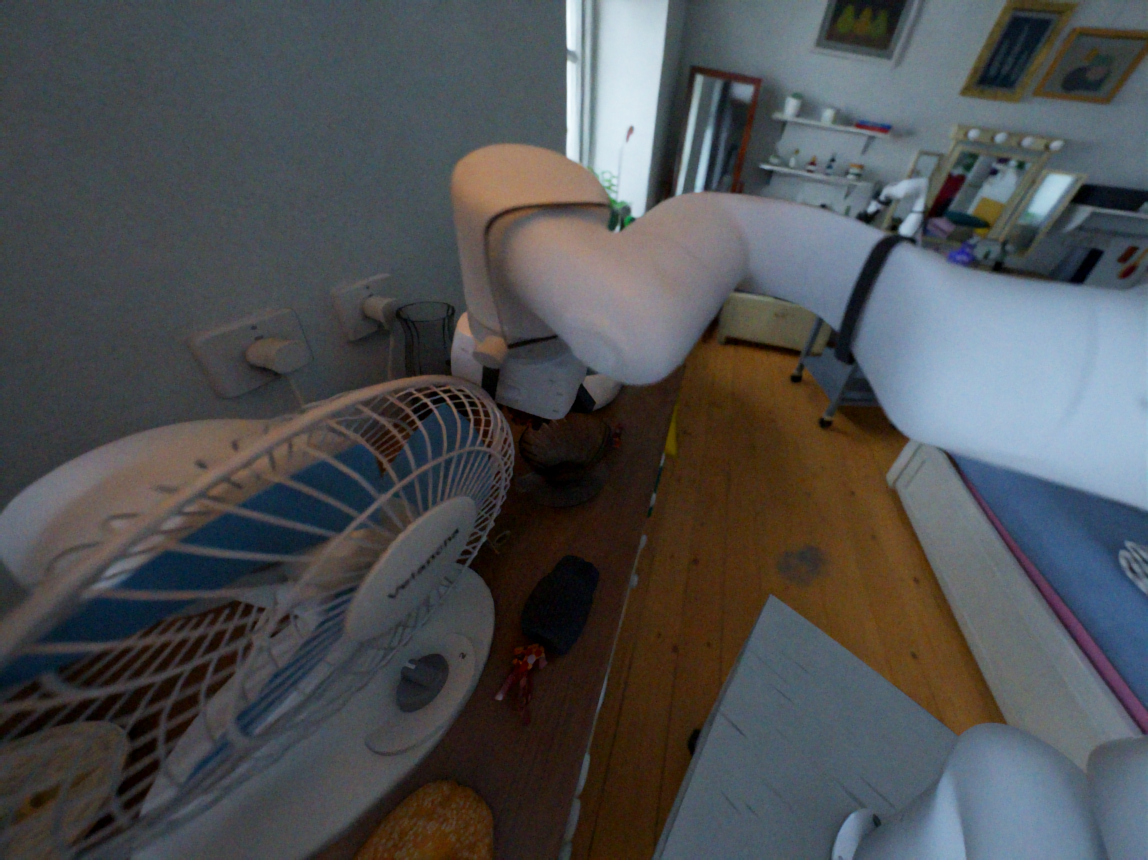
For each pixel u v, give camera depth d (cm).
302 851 30.3
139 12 34.4
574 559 44.5
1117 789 25.4
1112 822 25.0
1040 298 14.3
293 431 19.6
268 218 43.1
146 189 35.6
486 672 38.7
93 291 34.4
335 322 52.5
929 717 56.6
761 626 61.6
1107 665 95.5
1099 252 244.1
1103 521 109.4
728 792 47.4
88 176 33.2
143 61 34.6
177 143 36.6
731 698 53.8
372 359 59.4
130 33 34.1
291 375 46.0
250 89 40.3
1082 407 13.0
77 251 33.4
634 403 76.4
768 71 225.7
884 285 18.5
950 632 129.0
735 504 155.8
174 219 37.2
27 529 22.9
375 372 60.5
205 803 31.2
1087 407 13.0
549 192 19.0
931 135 234.4
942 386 14.4
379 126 52.7
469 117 68.1
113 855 18.7
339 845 31.3
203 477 17.6
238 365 42.8
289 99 43.1
